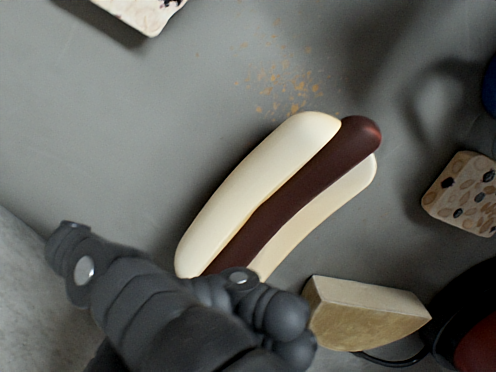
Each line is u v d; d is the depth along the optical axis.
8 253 0.174
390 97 0.194
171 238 0.214
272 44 0.170
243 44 0.168
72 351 0.169
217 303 0.086
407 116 0.202
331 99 0.189
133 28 0.157
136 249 0.079
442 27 0.180
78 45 0.156
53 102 0.166
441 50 0.186
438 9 0.175
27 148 0.174
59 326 0.172
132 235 0.209
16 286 0.165
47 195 0.188
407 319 0.256
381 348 0.329
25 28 0.148
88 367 0.060
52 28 0.151
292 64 0.177
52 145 0.175
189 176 0.196
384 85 0.190
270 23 0.166
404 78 0.190
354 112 0.195
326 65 0.180
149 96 0.172
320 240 0.236
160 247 0.216
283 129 0.158
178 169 0.193
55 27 0.151
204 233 0.168
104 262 0.066
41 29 0.150
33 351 0.151
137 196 0.197
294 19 0.167
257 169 0.160
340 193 0.163
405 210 0.239
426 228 0.253
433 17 0.177
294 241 0.175
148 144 0.184
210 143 0.189
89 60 0.160
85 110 0.170
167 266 0.225
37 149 0.175
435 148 0.218
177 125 0.181
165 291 0.060
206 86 0.175
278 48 0.172
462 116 0.210
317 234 0.233
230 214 0.163
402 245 0.257
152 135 0.182
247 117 0.186
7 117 0.165
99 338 0.190
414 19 0.176
